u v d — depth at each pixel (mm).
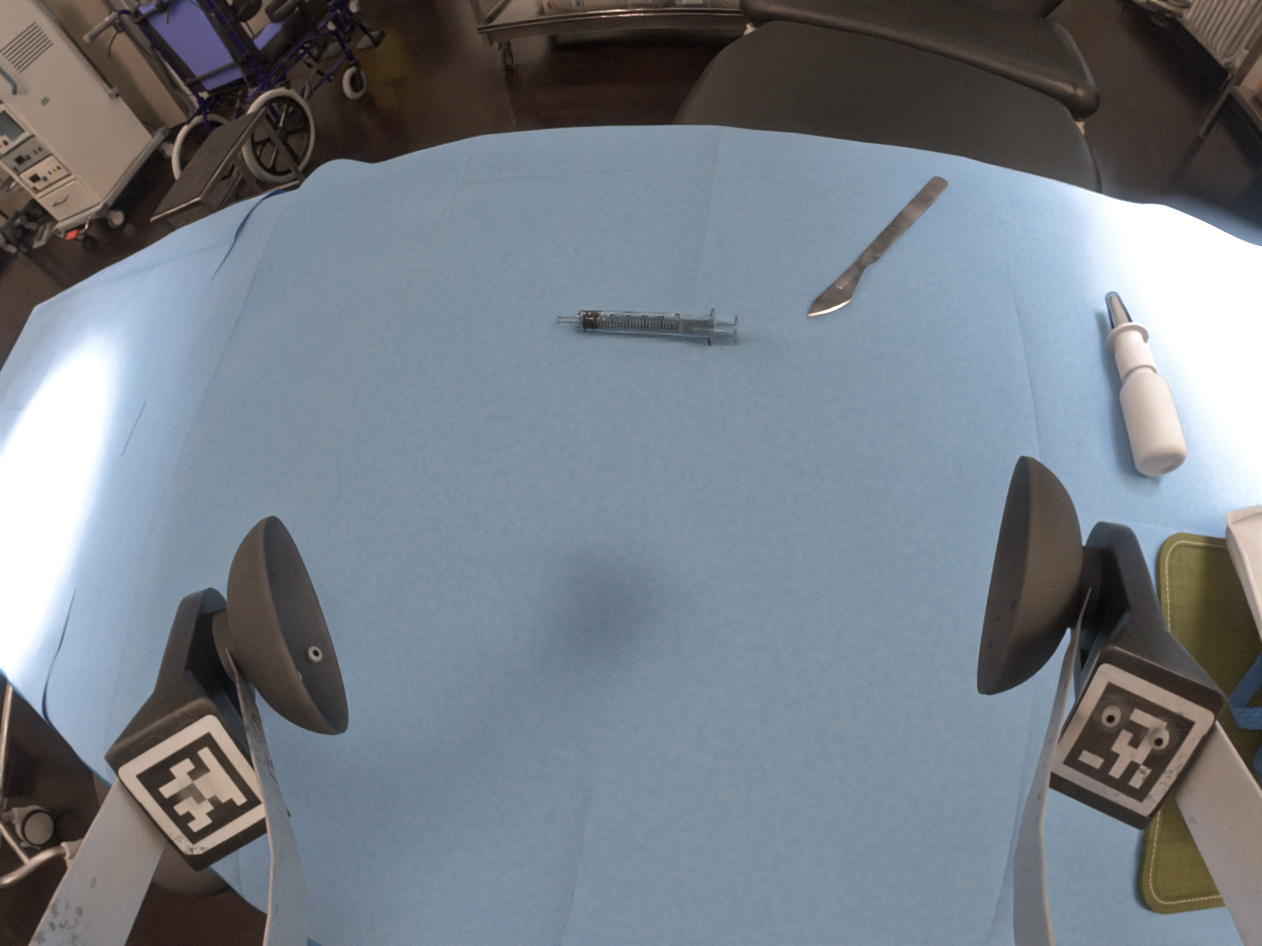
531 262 316
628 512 252
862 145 327
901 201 298
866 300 274
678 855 196
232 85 1449
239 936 799
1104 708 54
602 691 225
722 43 1639
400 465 280
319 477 286
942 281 273
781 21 803
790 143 329
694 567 239
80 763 979
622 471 259
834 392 258
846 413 253
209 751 61
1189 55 1542
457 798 215
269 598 76
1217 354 228
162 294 450
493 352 296
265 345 344
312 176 399
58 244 2160
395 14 2260
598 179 336
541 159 351
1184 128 1325
